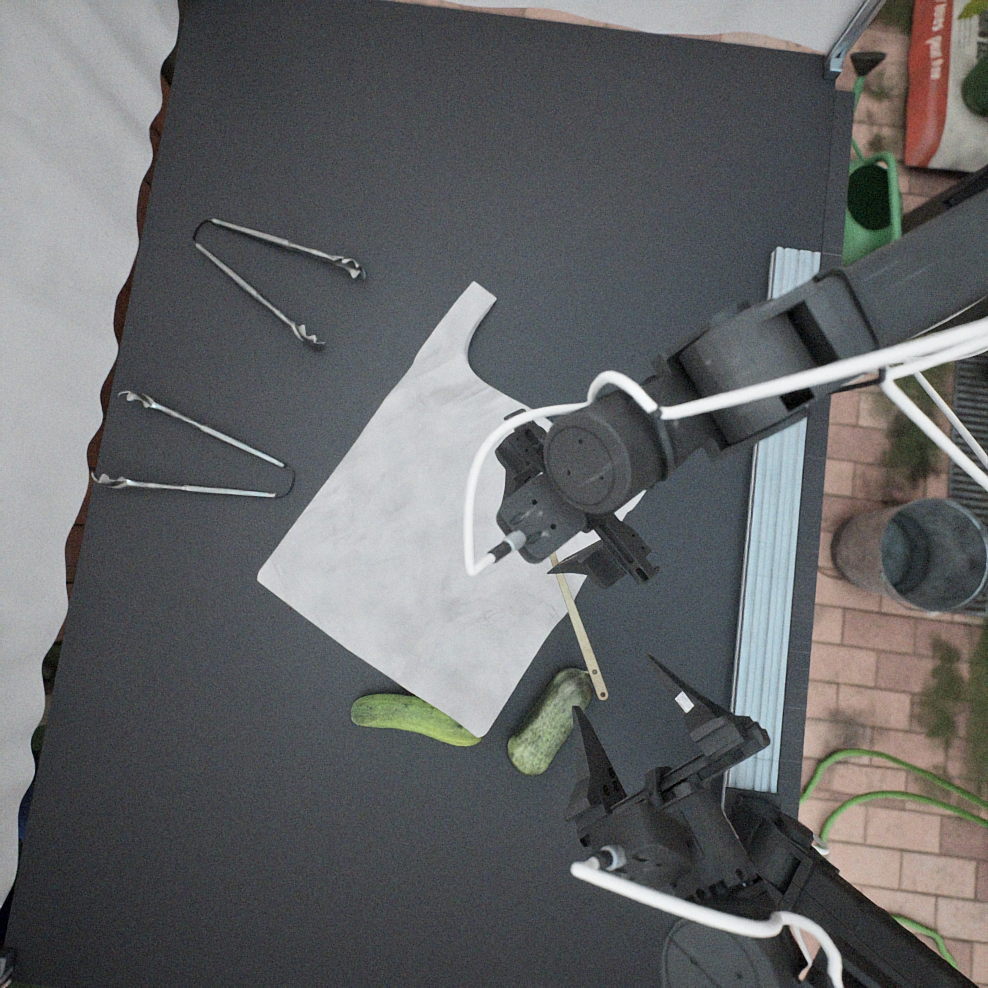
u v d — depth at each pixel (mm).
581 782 449
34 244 644
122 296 980
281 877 720
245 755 733
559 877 722
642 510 765
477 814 728
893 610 1600
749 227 801
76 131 679
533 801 730
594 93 818
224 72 817
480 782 732
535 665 745
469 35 825
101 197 724
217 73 817
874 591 1493
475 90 817
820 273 321
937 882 1536
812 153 812
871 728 1575
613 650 748
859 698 1578
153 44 792
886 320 305
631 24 822
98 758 732
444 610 735
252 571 754
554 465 346
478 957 713
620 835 338
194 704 738
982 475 356
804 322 312
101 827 724
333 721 738
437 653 741
